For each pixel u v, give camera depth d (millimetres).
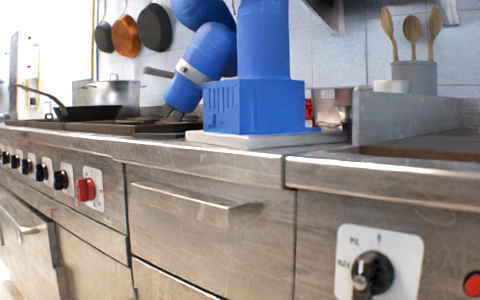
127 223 778
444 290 343
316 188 426
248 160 494
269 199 511
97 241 876
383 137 602
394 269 379
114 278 845
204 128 641
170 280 684
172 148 603
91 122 1125
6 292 1869
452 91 987
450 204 319
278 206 501
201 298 625
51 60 3048
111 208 815
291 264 490
